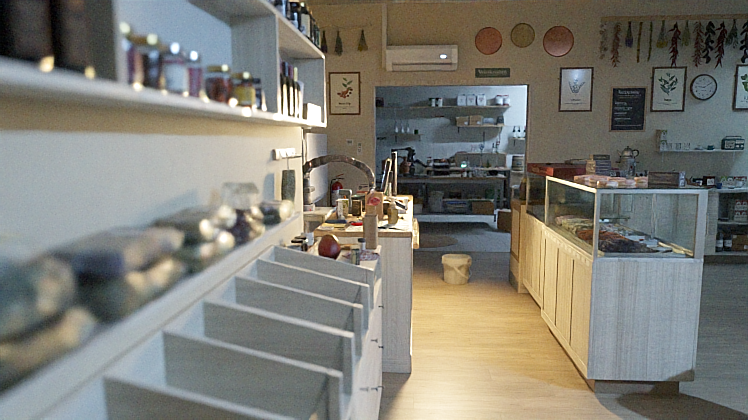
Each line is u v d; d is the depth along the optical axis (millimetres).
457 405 3149
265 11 1836
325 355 1615
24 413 912
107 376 1101
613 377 3239
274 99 1920
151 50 1151
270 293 1909
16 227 892
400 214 4294
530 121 7105
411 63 6969
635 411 3070
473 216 10910
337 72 7197
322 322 1909
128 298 952
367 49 7082
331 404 1354
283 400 1361
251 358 1353
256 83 1808
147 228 1146
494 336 4250
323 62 2886
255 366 1355
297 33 2221
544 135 7126
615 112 7018
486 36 7021
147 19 1309
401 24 7080
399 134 12445
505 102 12156
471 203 9914
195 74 1260
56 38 763
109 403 1108
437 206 9640
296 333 1613
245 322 1620
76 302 924
